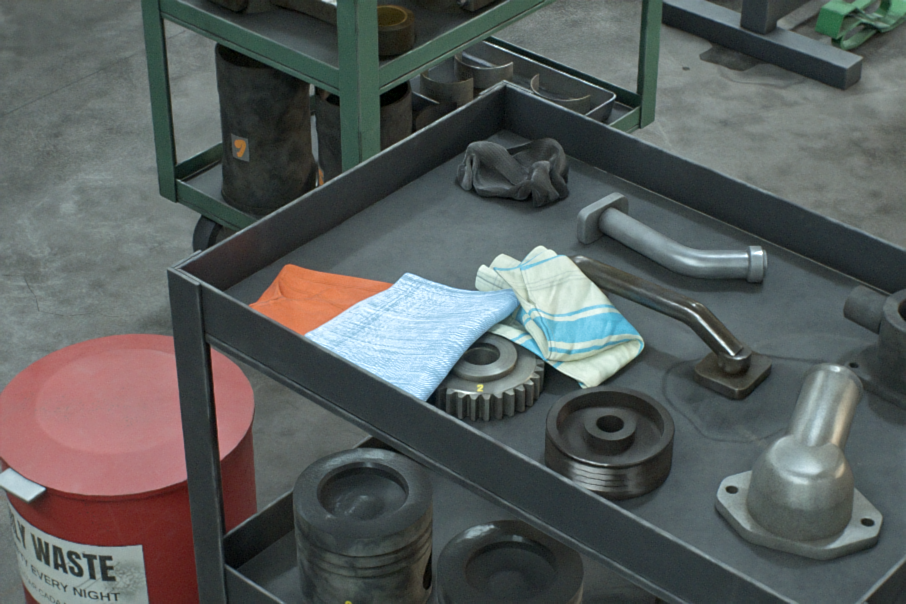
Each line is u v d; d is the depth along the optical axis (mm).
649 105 3279
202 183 3123
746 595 1369
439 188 1881
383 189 1860
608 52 3845
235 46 2824
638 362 1653
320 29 2858
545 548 1771
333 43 2822
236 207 3056
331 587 1826
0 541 2674
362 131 2715
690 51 3849
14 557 2648
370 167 1831
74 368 2336
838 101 3685
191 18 2865
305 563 1838
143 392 2294
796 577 1436
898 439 1568
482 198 1866
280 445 2845
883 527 1481
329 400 1609
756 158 3513
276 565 1920
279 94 2938
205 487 1796
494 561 1781
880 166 3491
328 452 2833
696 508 1499
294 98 2959
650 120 3300
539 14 3980
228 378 2336
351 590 1820
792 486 1437
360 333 1655
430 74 3415
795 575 1438
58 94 3705
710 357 1642
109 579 2250
